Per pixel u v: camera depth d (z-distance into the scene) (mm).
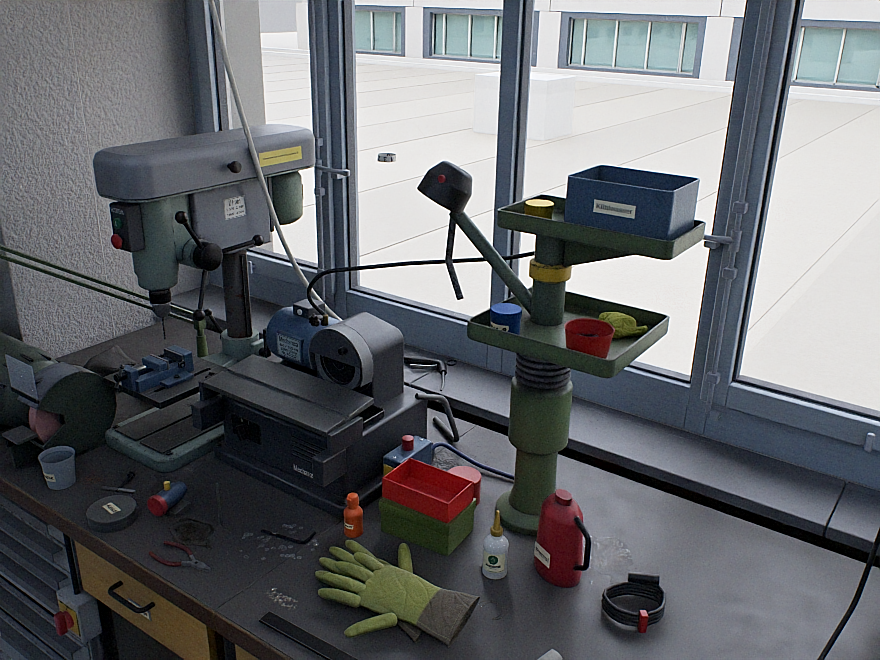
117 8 2309
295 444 1664
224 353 1976
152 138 2499
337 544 1548
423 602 1341
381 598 1360
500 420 1983
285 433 1673
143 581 1493
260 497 1687
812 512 1624
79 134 2231
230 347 1956
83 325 2378
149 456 1766
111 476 1748
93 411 1822
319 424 1559
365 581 1402
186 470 1776
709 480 1724
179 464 1776
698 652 1311
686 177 1334
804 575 1492
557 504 1421
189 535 1564
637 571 1493
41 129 2142
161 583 1454
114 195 1605
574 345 1316
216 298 2679
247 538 1560
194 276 2755
